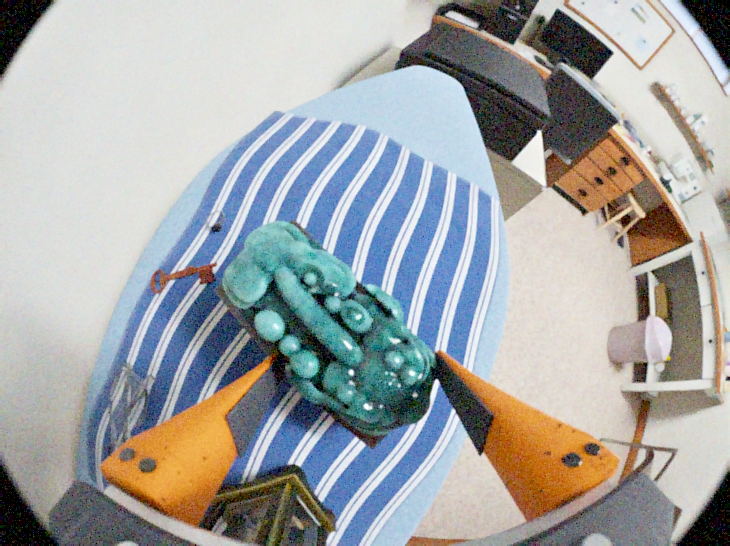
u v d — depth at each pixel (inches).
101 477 3.58
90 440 4.05
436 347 7.35
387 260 7.98
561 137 35.98
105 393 4.97
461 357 7.34
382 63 22.03
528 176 19.54
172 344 6.17
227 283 3.50
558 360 44.24
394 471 5.97
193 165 10.11
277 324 3.39
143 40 3.62
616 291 54.24
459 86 12.45
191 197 7.76
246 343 6.62
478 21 36.54
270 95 12.65
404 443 6.31
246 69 9.41
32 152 2.00
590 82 36.03
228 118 10.62
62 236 4.28
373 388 3.29
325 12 10.99
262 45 9.09
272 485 4.77
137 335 5.96
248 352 6.55
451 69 13.79
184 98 7.20
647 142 37.22
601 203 51.17
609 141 35.55
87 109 3.33
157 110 6.28
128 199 7.06
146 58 4.27
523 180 20.28
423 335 7.42
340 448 6.06
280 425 6.03
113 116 4.51
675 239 39.80
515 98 13.45
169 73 5.67
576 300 49.97
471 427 2.55
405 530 5.24
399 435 6.38
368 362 3.43
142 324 6.11
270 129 9.13
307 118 9.56
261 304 3.64
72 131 3.19
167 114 6.88
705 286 23.41
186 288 6.78
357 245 8.02
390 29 21.47
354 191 8.64
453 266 8.28
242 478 5.24
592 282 52.95
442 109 11.14
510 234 52.13
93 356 6.79
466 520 30.98
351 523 5.18
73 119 3.00
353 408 3.18
